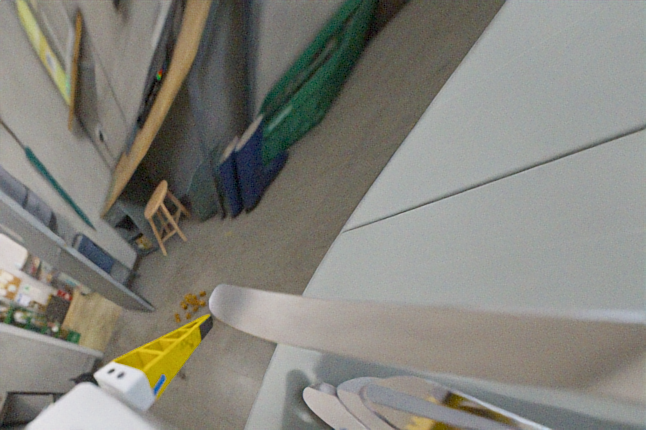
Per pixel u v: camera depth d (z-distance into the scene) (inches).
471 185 4.66
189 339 3.38
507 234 4.19
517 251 4.08
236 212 48.98
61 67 60.32
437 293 4.26
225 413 34.64
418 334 2.15
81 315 167.53
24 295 228.38
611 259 3.75
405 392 3.55
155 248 81.14
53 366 78.03
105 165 74.14
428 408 3.43
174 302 59.16
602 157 4.13
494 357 1.98
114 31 50.81
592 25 4.81
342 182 35.11
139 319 74.70
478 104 5.14
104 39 52.35
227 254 47.88
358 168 34.46
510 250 4.11
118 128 63.17
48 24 55.05
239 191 45.96
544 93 4.73
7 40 57.38
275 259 37.67
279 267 36.47
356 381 4.04
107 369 2.97
